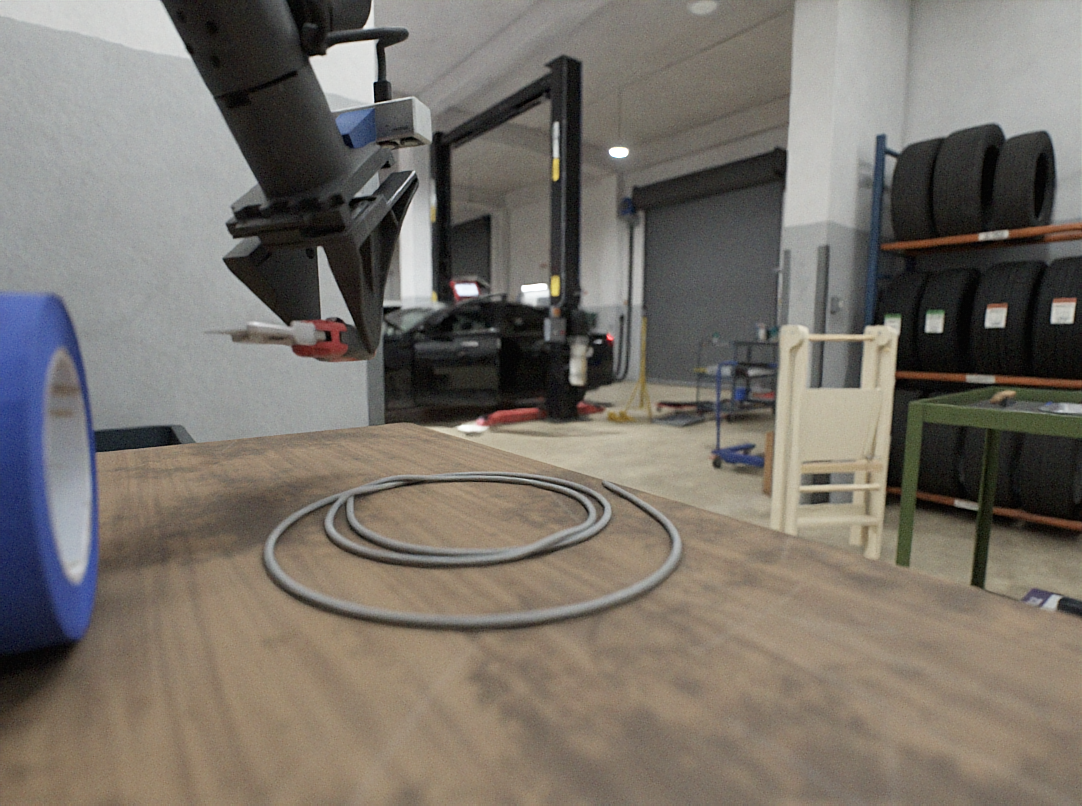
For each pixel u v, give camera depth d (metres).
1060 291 2.586
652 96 9.057
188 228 1.319
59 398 0.217
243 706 0.158
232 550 0.273
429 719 0.153
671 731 0.149
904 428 3.146
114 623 0.203
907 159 3.067
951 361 2.994
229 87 0.285
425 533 0.299
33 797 0.125
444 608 0.216
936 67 3.429
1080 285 2.545
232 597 0.224
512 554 0.260
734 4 6.493
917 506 3.328
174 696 0.162
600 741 0.145
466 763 0.137
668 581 0.241
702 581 0.240
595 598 0.225
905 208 3.069
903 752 0.140
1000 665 0.177
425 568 0.254
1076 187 2.967
